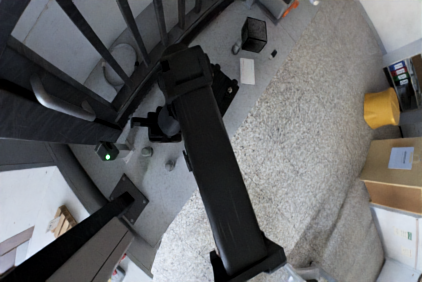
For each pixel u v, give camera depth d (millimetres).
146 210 509
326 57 1330
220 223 165
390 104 1039
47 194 360
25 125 129
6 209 178
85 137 310
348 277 1370
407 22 936
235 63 575
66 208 372
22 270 72
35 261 98
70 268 129
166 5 535
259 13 602
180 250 1052
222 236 162
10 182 185
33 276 82
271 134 1187
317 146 1267
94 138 351
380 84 1559
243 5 590
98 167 482
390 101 1037
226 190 173
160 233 515
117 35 492
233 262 156
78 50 366
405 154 886
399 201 935
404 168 857
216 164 178
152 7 525
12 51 70
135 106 444
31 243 325
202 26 484
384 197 1133
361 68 1458
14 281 53
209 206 168
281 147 1200
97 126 336
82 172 495
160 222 516
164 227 518
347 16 1467
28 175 251
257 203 1156
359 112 1408
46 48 248
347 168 1343
